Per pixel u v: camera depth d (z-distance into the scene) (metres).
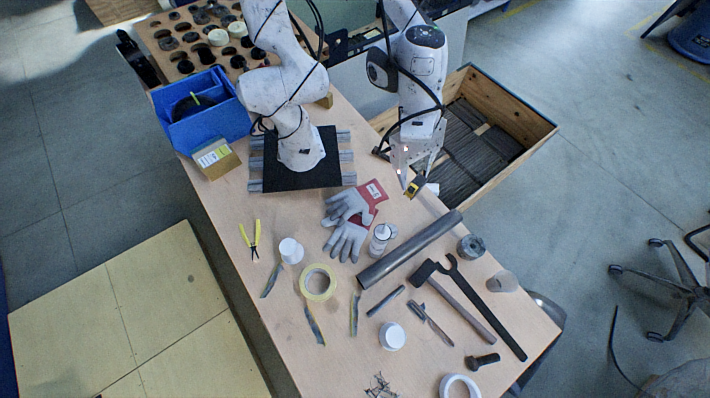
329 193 1.039
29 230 1.851
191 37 1.307
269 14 0.637
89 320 1.499
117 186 2.015
